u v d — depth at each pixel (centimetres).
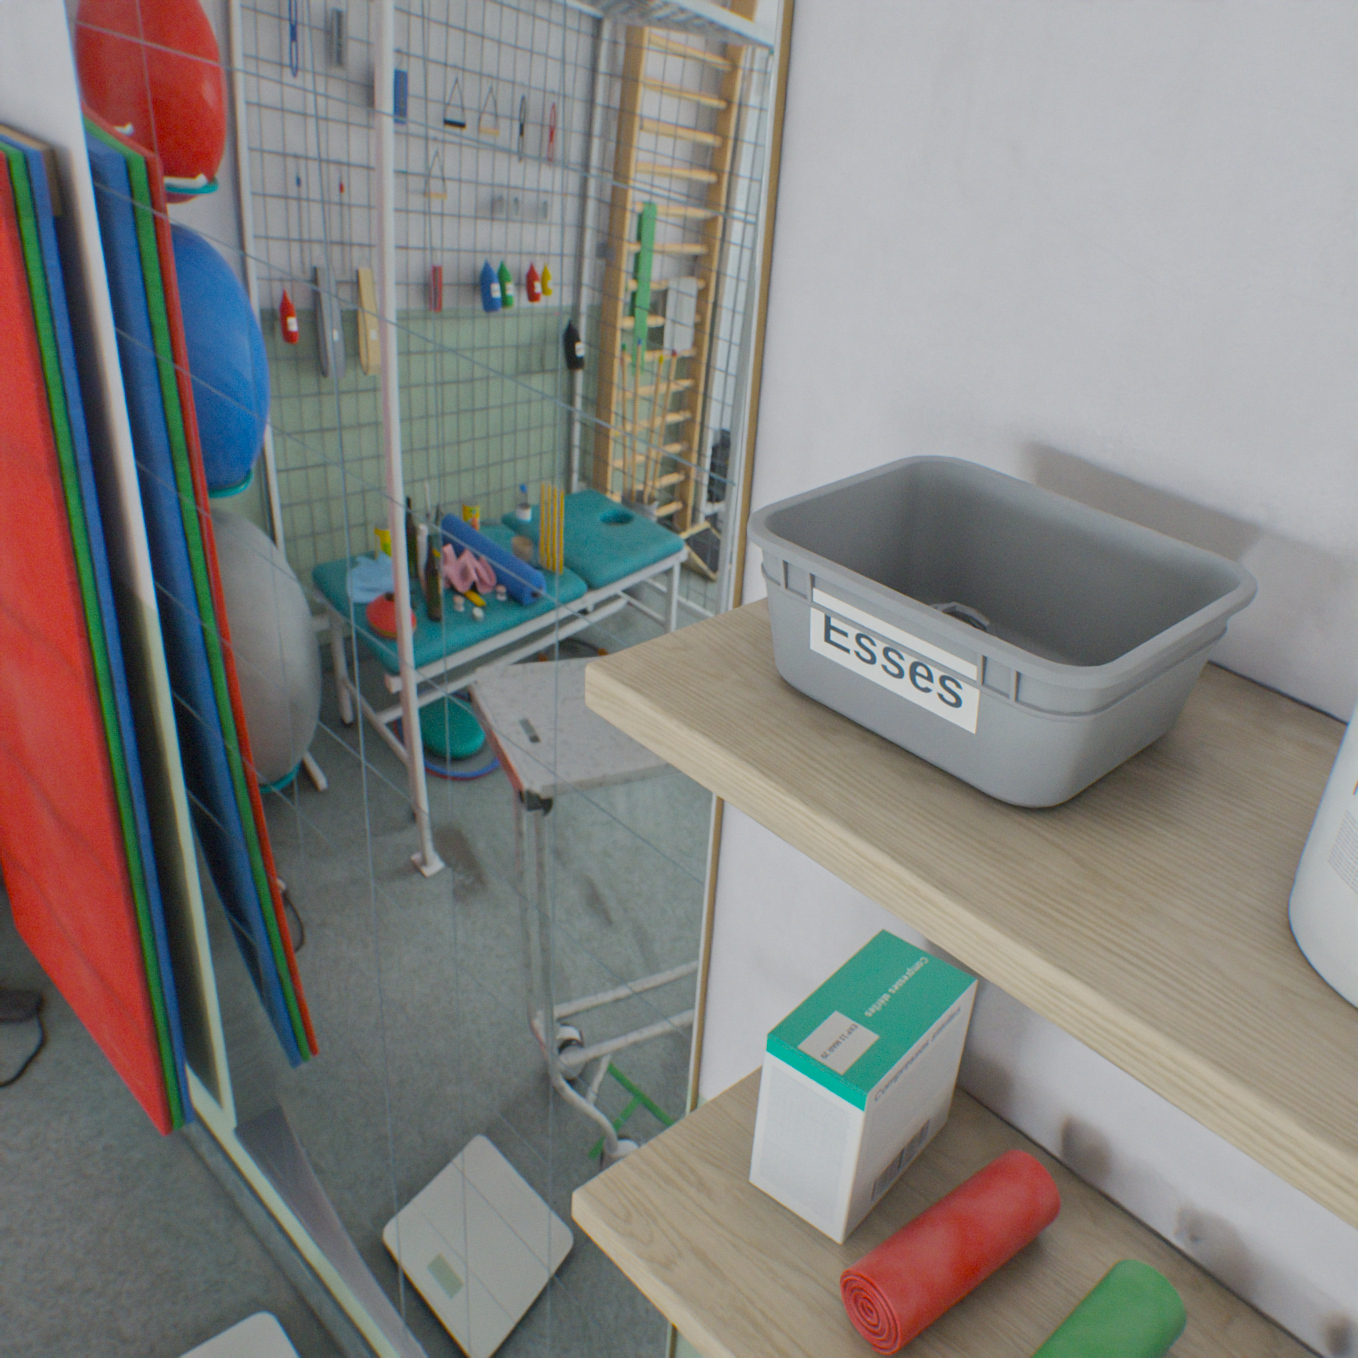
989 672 47.9
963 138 63.1
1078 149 59.1
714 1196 74.9
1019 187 61.7
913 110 64.6
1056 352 62.9
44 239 143.2
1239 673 61.0
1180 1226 73.5
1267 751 55.3
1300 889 44.9
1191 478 59.8
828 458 75.5
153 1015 196.6
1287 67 51.8
